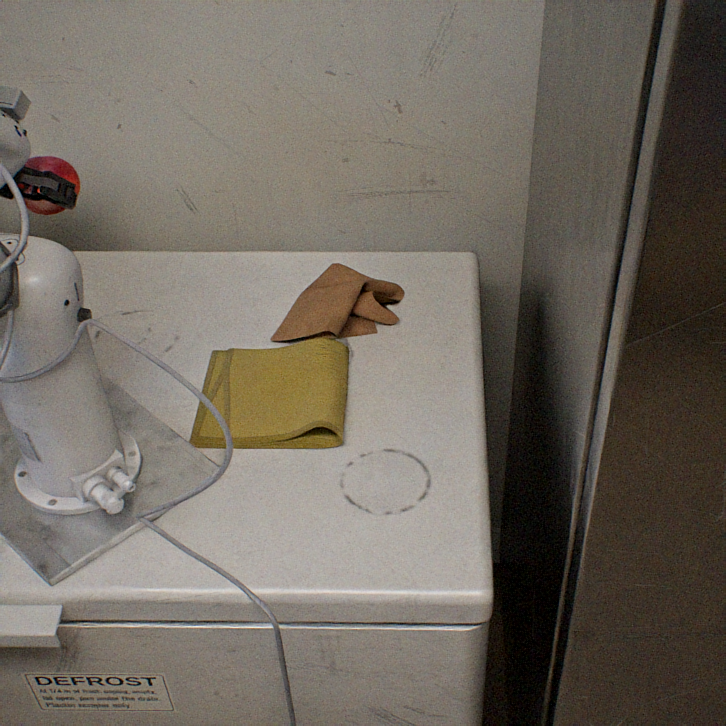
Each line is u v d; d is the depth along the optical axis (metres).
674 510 0.905
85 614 1.139
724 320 0.754
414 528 1.161
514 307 1.692
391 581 1.115
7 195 1.267
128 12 1.365
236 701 1.271
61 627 1.166
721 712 1.143
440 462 1.224
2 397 1.078
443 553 1.138
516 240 1.599
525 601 1.490
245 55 1.401
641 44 0.692
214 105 1.454
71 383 1.068
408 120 1.461
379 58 1.398
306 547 1.147
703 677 1.094
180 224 1.596
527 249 1.480
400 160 1.506
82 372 1.074
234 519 1.175
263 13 1.359
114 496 1.145
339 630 1.156
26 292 0.976
